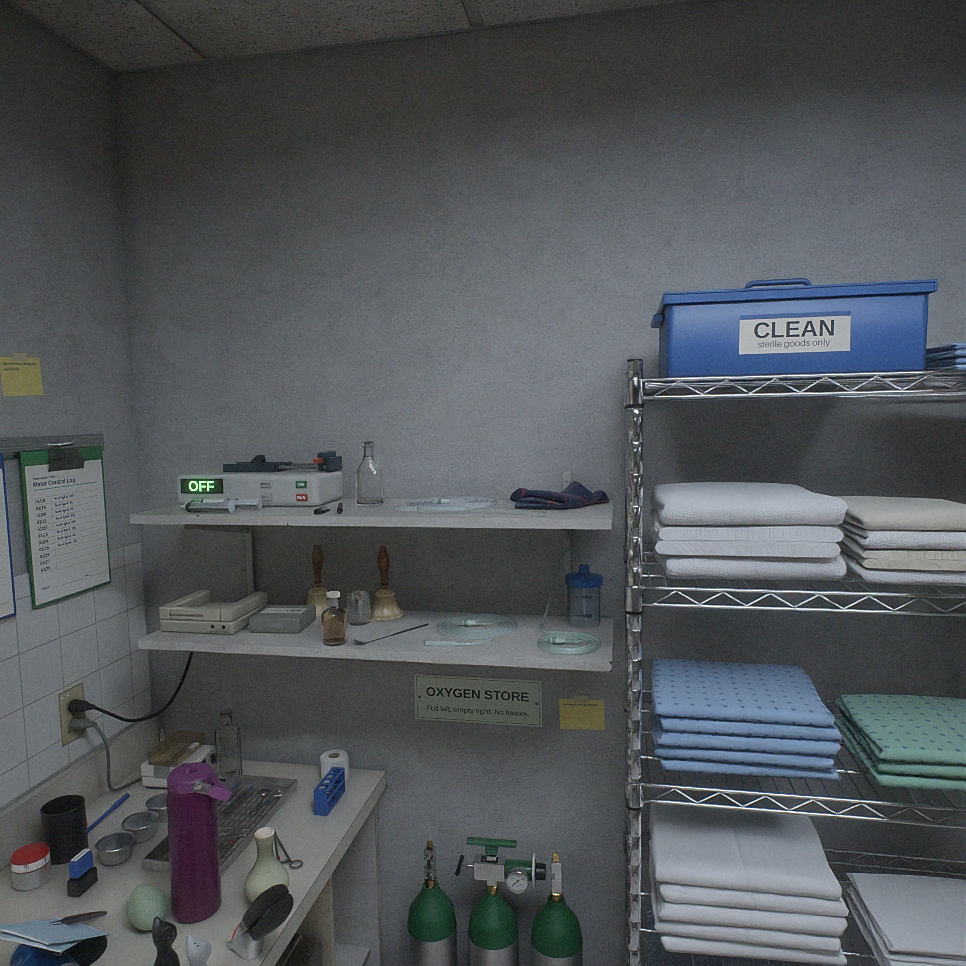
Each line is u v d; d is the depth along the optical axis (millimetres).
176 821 1203
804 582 1528
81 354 1607
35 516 1460
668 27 1470
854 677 1528
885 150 1418
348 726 1762
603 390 1567
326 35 1540
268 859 1249
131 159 1721
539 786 1685
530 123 1540
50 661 1514
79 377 1601
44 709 1498
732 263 1492
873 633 1512
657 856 1291
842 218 1444
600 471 1585
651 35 1477
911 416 1457
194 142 1687
